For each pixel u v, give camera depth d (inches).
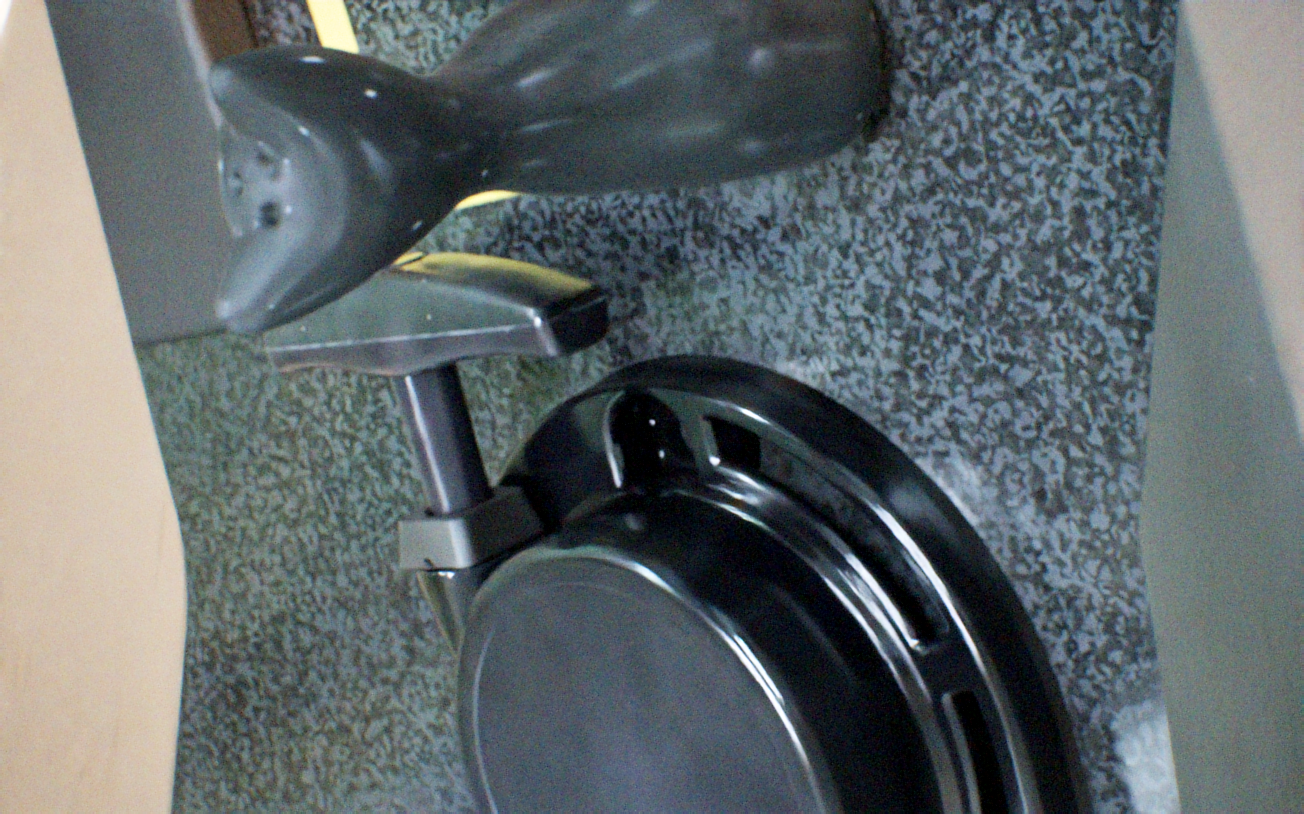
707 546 19.77
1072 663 19.19
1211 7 2.42
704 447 20.25
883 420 19.68
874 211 19.14
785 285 19.92
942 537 19.30
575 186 17.84
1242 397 2.27
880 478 19.44
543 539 20.43
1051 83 17.81
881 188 19.04
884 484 19.41
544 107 17.34
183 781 27.42
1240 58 2.35
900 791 19.42
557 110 17.37
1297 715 2.11
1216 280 2.36
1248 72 2.33
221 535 25.67
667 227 20.54
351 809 25.61
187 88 22.90
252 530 25.31
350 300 21.14
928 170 18.71
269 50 16.26
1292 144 2.23
